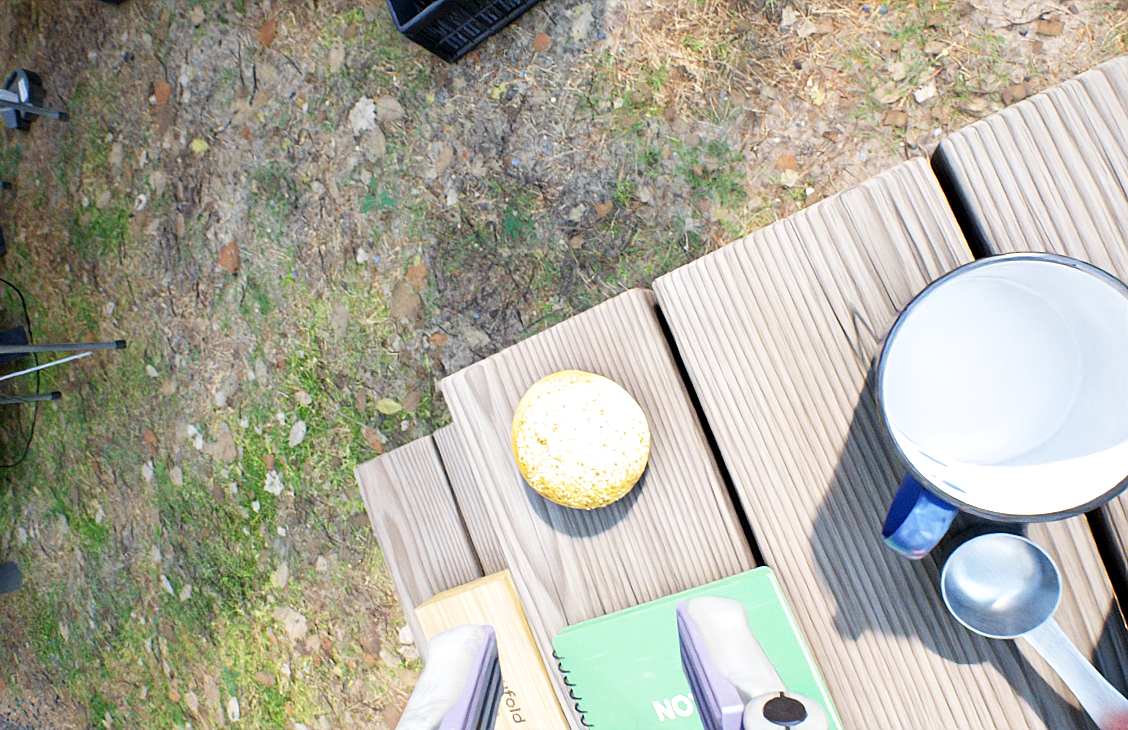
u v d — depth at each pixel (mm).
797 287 292
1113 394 211
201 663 1688
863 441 283
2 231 2043
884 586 282
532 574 360
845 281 283
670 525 324
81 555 1920
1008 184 253
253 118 1475
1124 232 237
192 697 1713
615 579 339
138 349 1720
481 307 1234
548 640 358
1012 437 256
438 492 766
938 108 890
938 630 273
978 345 259
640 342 326
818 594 295
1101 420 216
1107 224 239
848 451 286
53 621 2042
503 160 1196
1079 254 244
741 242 302
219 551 1615
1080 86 240
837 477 289
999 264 195
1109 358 214
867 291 279
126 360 1750
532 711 668
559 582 353
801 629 299
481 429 369
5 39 1999
